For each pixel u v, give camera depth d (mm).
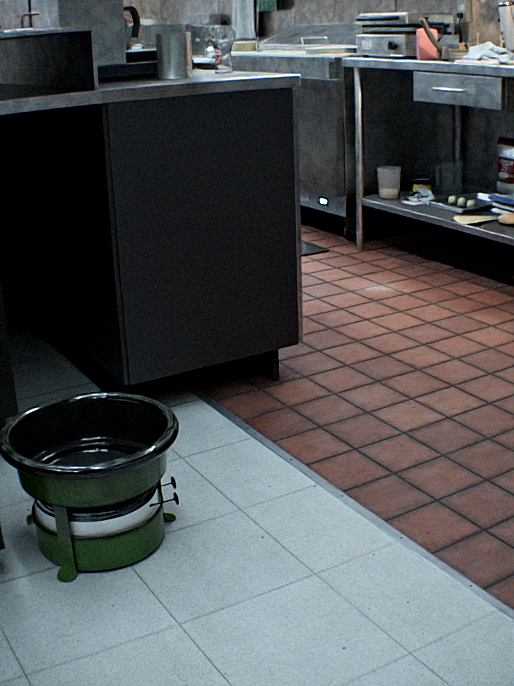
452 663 1441
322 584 1692
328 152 4120
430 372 2699
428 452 2201
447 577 1688
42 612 1624
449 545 1800
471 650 1470
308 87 4150
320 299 3448
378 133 4154
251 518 1941
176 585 1707
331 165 4121
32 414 1874
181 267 2394
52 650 1514
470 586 1649
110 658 1494
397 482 2064
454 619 1559
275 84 2384
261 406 2513
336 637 1533
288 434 2336
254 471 2149
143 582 1718
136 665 1475
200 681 1433
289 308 2613
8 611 1625
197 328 2471
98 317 2500
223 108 2326
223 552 1815
